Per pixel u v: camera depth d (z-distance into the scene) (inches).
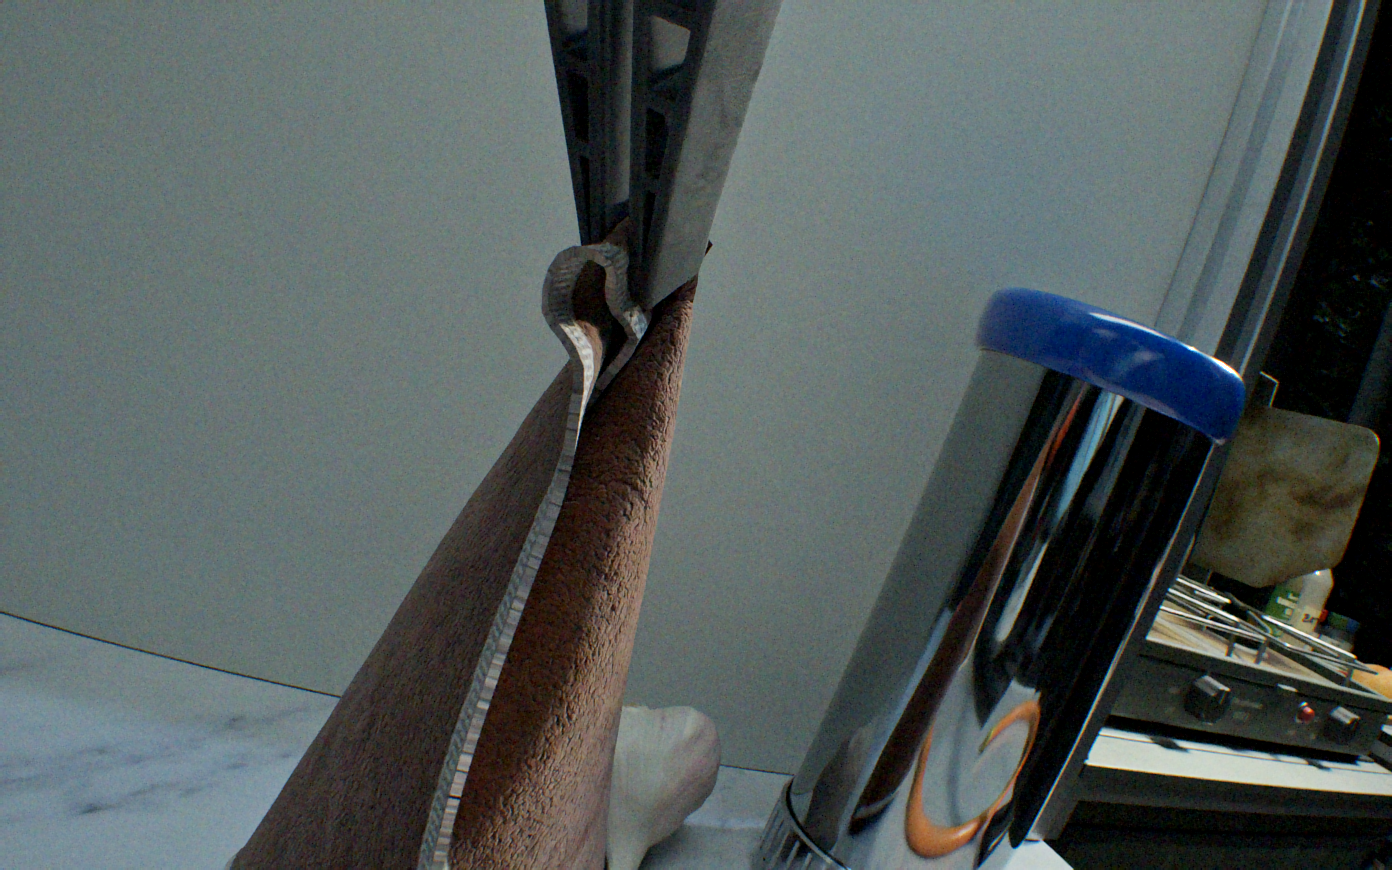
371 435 12.57
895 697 11.73
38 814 8.26
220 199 11.10
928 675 11.49
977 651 11.21
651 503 6.12
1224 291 15.78
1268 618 41.77
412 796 5.17
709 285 13.75
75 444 11.15
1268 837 32.73
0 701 9.58
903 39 13.81
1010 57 14.54
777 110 13.42
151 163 10.67
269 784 10.66
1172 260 16.87
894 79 13.93
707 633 15.27
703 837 13.52
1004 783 11.31
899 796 11.50
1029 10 14.45
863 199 14.27
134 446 11.44
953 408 15.86
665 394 6.11
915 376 15.42
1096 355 10.63
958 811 11.32
